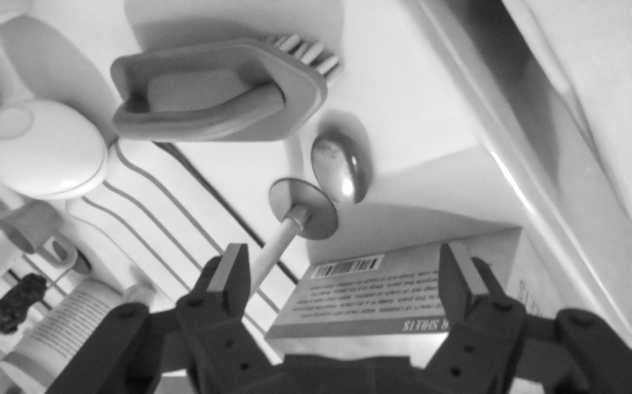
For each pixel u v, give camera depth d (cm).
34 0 34.6
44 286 57.6
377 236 33.0
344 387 10.8
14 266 77.7
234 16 27.3
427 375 10.2
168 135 25.5
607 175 24.0
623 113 21.9
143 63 28.4
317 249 37.0
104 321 13.4
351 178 28.3
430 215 29.5
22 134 35.2
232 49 24.6
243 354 11.1
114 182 42.6
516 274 24.8
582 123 23.4
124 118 27.2
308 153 31.2
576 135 33.8
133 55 29.0
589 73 21.5
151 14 30.2
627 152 23.0
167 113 25.6
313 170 29.6
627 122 22.1
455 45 25.1
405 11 22.8
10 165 35.6
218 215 39.6
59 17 34.5
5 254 61.8
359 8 23.5
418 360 26.5
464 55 25.5
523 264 25.7
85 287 63.1
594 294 28.1
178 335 13.8
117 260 56.6
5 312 54.6
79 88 38.7
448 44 24.8
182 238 44.8
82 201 47.3
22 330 95.2
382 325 27.2
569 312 13.0
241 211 38.7
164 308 58.9
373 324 27.8
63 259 63.5
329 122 28.8
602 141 23.2
